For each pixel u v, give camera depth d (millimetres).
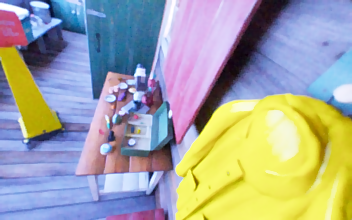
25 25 2095
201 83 553
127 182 1392
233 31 405
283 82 390
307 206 220
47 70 2458
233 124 393
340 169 194
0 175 1293
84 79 2584
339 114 212
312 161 196
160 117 1267
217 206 398
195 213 515
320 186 205
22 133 1605
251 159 287
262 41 461
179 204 648
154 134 1131
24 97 1284
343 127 201
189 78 675
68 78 2475
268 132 259
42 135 1573
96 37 1720
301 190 219
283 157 232
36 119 1453
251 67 497
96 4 1514
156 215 1070
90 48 1766
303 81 346
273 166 245
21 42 1110
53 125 1608
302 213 227
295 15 377
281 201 252
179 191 704
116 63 2078
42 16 2749
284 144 233
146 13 1835
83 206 1315
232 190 355
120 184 1361
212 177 429
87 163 924
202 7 627
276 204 260
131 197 1491
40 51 2694
